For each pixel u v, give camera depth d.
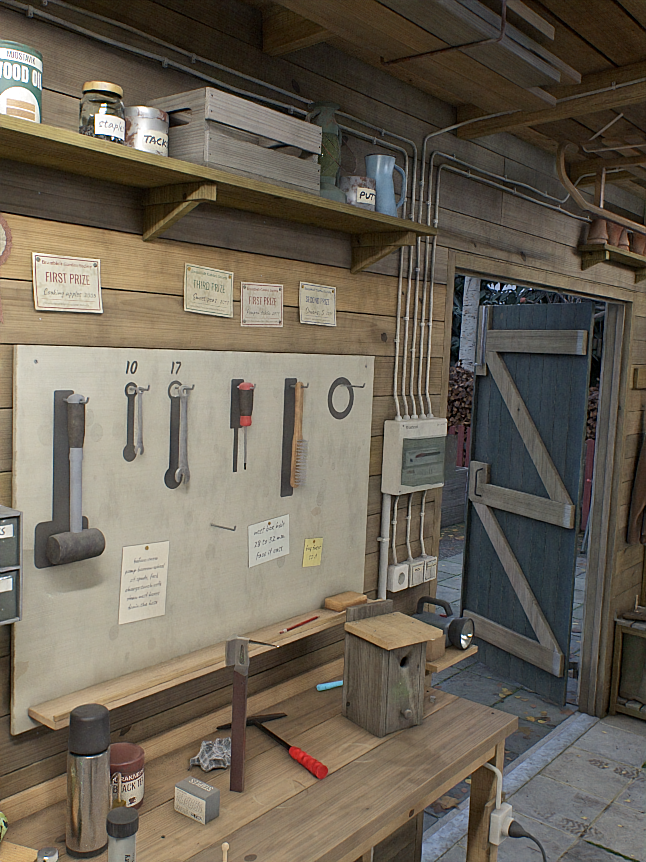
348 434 2.325
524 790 3.522
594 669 4.245
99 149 1.401
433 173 2.583
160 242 1.785
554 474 4.333
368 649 2.057
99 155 1.432
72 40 1.578
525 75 1.810
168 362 1.800
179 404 1.835
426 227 2.197
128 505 1.751
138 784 1.677
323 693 2.281
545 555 4.431
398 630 2.060
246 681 1.743
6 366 1.535
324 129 1.939
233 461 1.982
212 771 1.841
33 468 1.570
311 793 1.768
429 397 2.685
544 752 3.856
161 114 1.575
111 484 1.713
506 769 3.692
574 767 3.738
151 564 1.813
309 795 1.760
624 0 1.917
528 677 4.552
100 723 1.501
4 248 1.499
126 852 1.313
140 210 1.736
